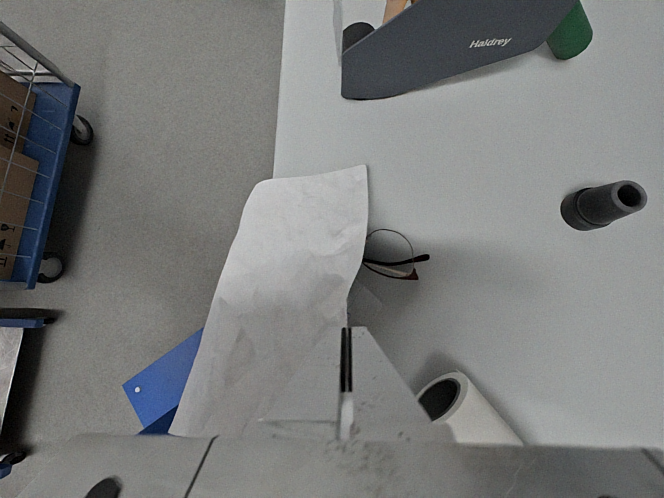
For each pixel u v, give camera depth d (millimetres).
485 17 213
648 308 250
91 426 1030
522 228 266
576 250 261
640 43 302
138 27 1375
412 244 266
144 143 1250
